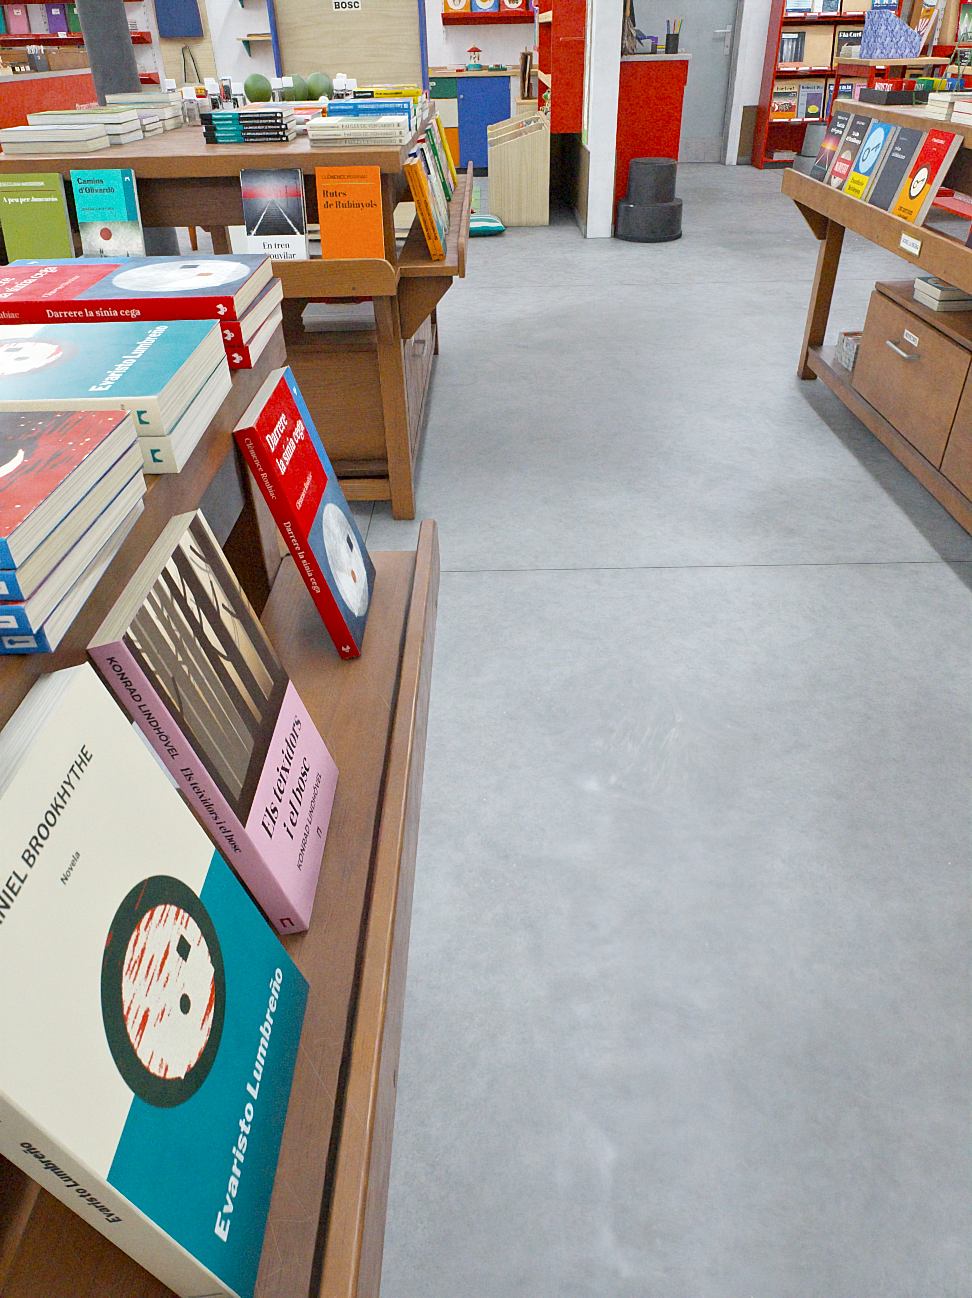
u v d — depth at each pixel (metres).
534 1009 1.183
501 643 1.892
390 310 2.044
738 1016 1.169
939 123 2.167
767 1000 1.187
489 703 1.724
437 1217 0.978
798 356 3.488
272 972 0.447
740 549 2.212
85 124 2.043
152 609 0.431
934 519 2.324
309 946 0.512
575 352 3.588
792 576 2.099
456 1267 0.938
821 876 1.358
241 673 0.511
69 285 0.654
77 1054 0.300
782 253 5.065
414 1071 1.116
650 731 1.646
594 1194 0.994
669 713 1.688
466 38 7.755
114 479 0.407
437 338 3.560
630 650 1.862
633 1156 1.027
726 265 4.839
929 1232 0.956
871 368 2.665
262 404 0.668
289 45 5.107
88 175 1.859
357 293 1.893
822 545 2.220
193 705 0.448
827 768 1.555
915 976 1.213
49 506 0.351
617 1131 1.050
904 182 2.269
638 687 1.757
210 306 0.621
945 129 2.139
